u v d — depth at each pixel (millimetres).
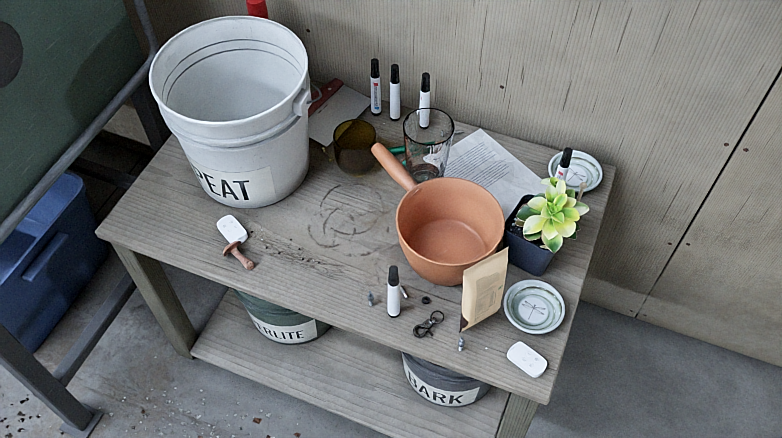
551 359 1080
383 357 1593
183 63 1197
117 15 1235
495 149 1329
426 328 1106
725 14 1016
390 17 1267
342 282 1165
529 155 1321
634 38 1104
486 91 1314
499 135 1351
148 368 1639
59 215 1552
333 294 1152
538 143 1366
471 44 1242
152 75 1117
